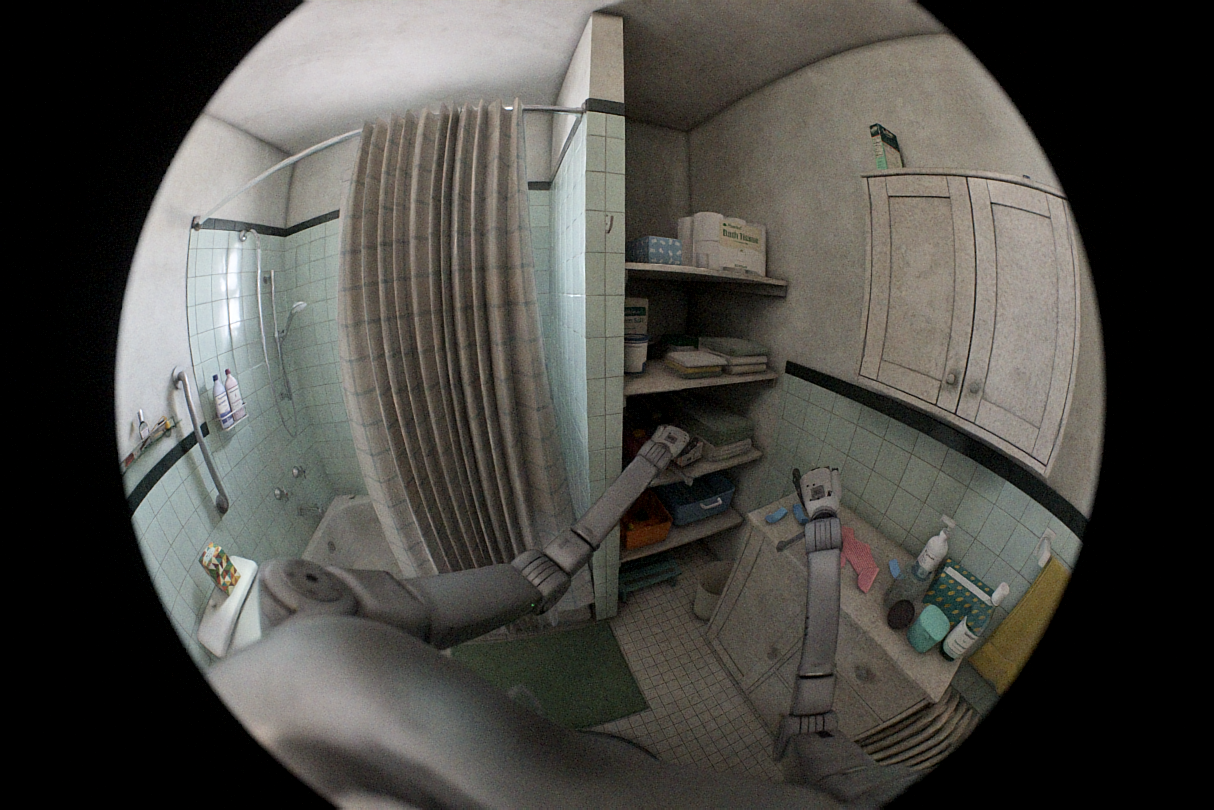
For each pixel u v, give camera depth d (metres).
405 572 0.825
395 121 0.400
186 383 0.249
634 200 1.390
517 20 0.414
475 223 0.570
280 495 0.778
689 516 1.293
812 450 0.947
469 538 0.807
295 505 0.899
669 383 0.949
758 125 0.856
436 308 0.610
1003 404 0.228
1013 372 0.198
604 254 0.719
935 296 0.373
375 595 0.201
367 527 1.349
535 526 0.919
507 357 0.718
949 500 0.420
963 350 0.322
